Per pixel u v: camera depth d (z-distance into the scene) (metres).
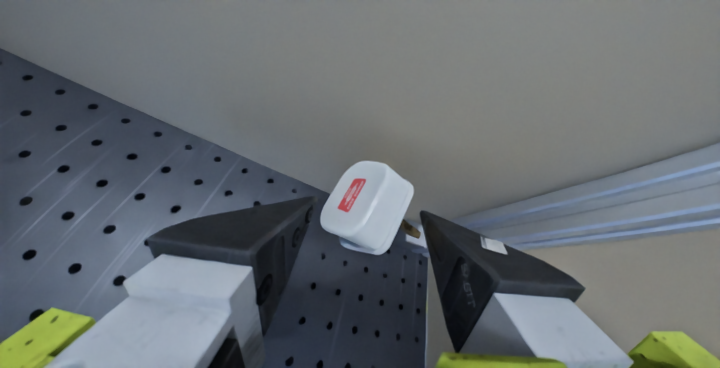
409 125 0.103
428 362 0.175
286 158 0.160
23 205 0.096
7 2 0.080
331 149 0.136
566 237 0.118
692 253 0.079
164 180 0.137
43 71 0.122
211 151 0.163
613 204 0.097
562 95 0.073
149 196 0.129
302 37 0.076
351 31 0.071
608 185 0.098
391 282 0.197
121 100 0.138
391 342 0.171
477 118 0.090
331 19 0.068
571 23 0.055
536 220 0.125
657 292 0.084
